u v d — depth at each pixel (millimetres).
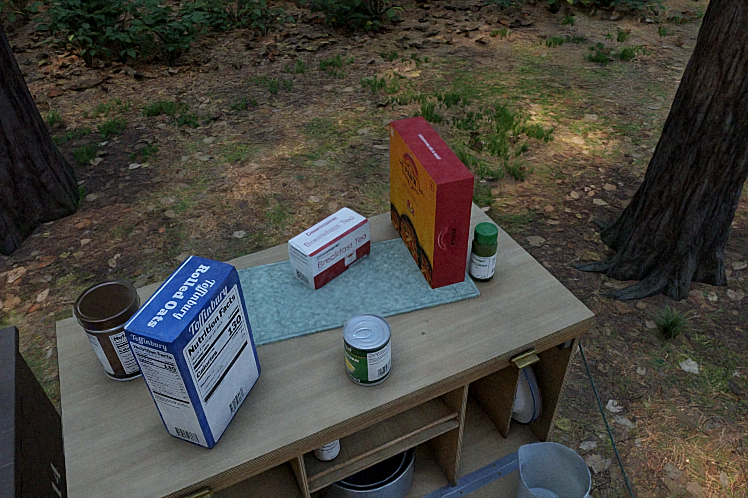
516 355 903
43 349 2396
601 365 2242
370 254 1068
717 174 2228
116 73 4547
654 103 3937
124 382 864
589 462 1934
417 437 982
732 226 2883
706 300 2493
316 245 969
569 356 1023
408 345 903
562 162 3390
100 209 3162
